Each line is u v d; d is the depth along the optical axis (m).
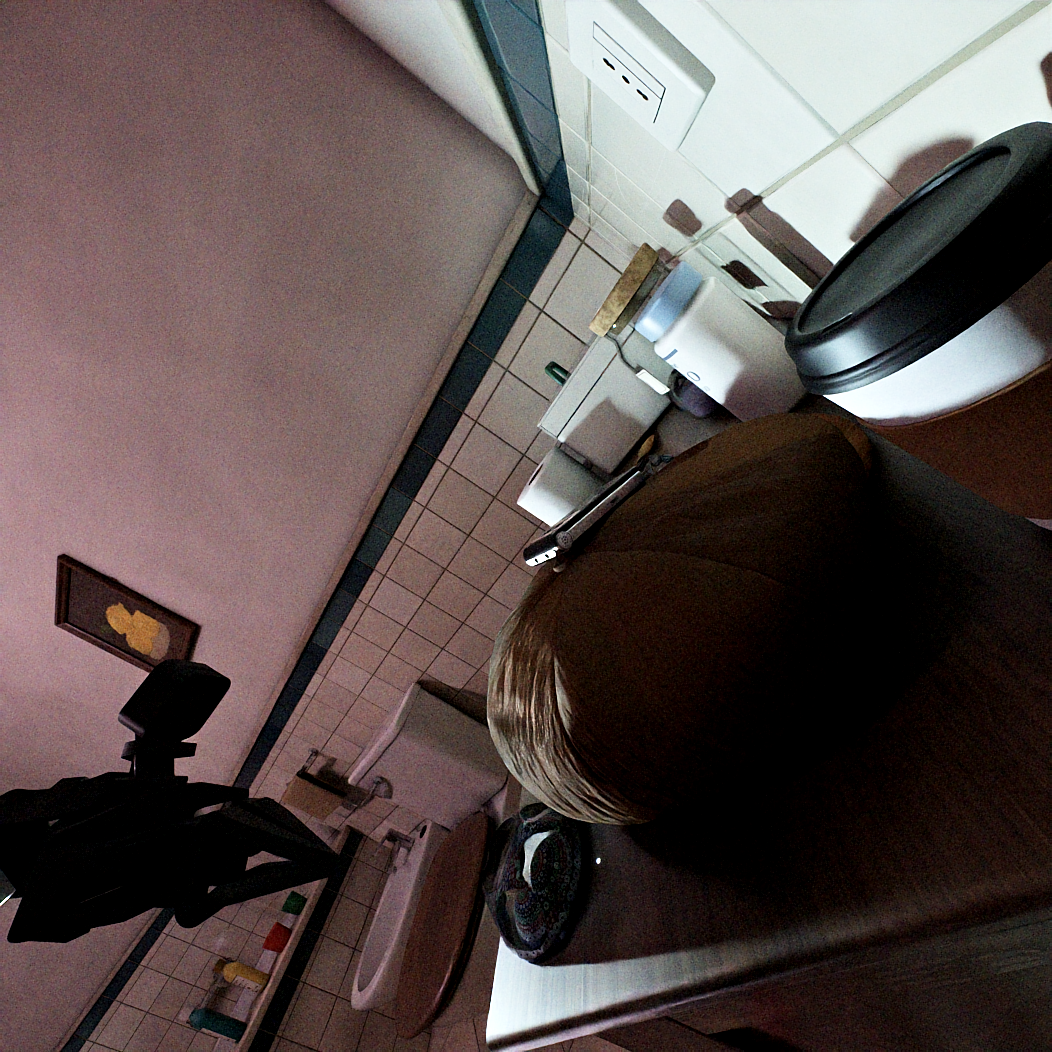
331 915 1.705
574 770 0.170
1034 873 0.103
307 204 0.824
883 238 0.121
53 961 2.097
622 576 0.191
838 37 0.138
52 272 0.954
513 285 0.832
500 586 1.182
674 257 0.540
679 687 0.151
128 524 1.276
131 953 2.237
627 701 0.160
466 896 1.055
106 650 1.549
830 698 0.170
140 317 0.974
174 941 2.344
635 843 0.213
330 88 0.738
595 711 0.163
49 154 0.845
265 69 0.738
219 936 2.448
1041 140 0.084
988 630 0.138
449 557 1.159
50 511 1.295
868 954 0.123
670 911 0.177
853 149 0.179
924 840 0.123
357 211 0.818
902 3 0.117
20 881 0.254
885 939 0.120
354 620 1.321
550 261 0.805
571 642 0.191
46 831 0.260
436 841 1.692
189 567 1.325
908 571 0.171
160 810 0.261
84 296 0.969
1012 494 0.123
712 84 0.197
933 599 0.157
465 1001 0.965
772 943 0.140
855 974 0.166
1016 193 0.083
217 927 2.468
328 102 0.748
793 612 0.144
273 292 0.909
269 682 1.541
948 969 0.155
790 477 0.179
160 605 1.427
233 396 1.035
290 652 1.448
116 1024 2.066
